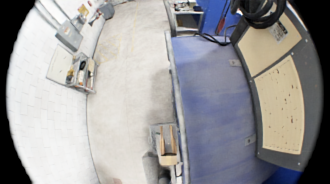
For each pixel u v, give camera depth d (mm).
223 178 321
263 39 212
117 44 2905
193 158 368
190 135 394
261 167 288
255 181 265
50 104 1160
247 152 338
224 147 364
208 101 419
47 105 1064
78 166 1448
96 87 2602
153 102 2354
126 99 2428
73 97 1974
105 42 3018
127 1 3806
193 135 393
